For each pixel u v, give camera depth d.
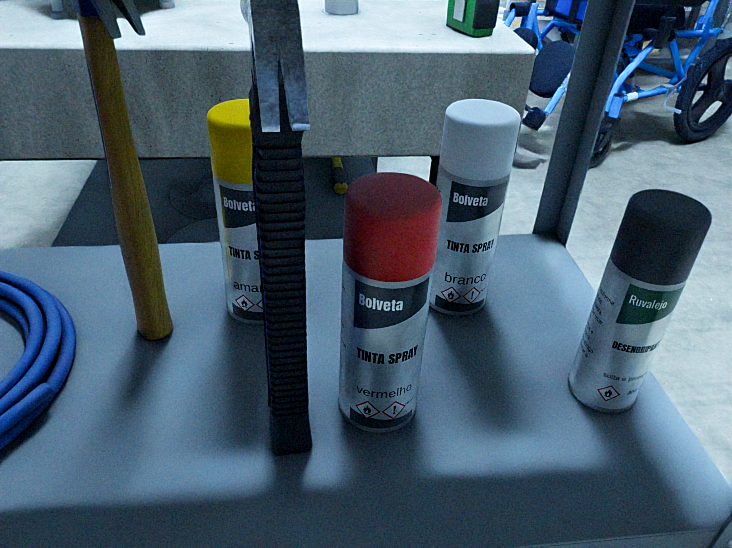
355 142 0.835
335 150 0.838
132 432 0.477
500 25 0.887
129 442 0.469
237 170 0.492
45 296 0.572
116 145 0.453
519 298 0.639
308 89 0.784
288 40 0.261
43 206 1.809
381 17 0.894
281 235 0.353
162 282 0.538
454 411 0.509
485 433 0.492
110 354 0.546
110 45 0.415
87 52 0.417
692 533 0.432
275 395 0.433
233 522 0.419
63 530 0.409
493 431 0.494
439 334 0.587
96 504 0.425
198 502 0.430
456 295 0.597
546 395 0.529
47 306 0.560
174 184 1.488
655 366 1.365
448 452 0.475
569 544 0.420
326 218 1.396
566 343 0.585
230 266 0.556
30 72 0.731
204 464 0.456
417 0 0.999
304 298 0.386
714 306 1.556
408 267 0.395
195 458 0.460
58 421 0.482
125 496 0.431
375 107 0.809
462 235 0.557
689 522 0.434
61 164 2.034
